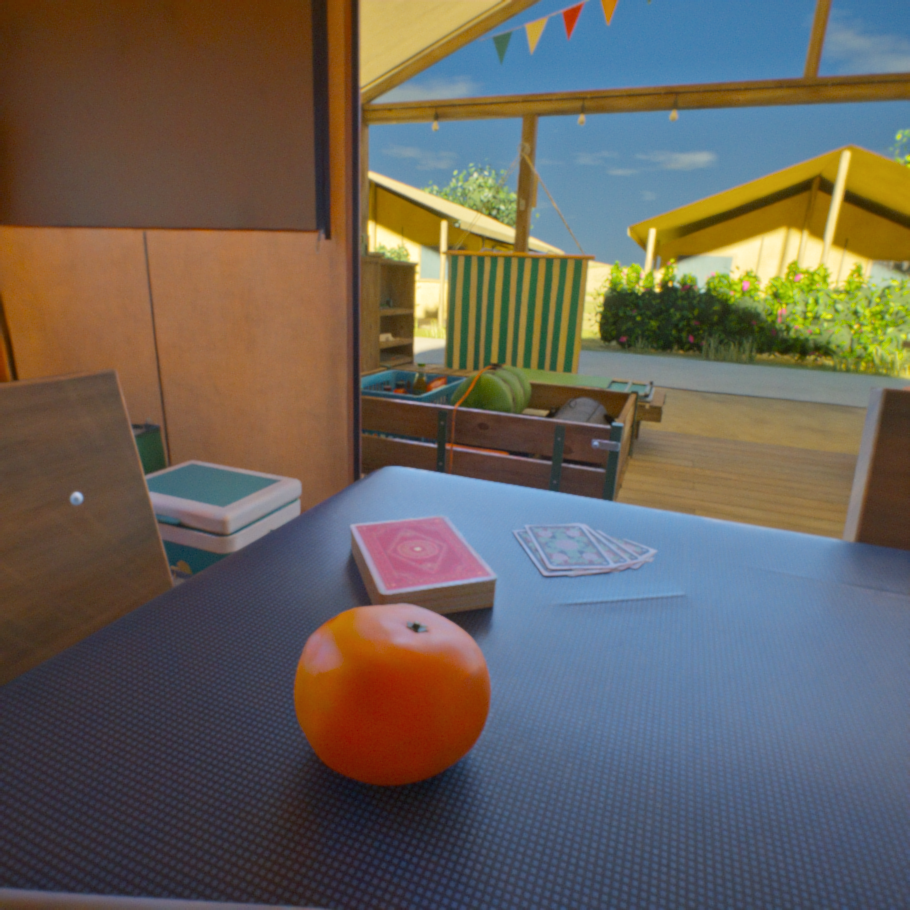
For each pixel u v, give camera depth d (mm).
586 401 2039
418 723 181
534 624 297
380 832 181
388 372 2412
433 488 477
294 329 1652
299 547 362
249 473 1612
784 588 345
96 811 183
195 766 202
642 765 212
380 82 4073
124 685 236
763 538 409
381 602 289
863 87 3141
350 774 186
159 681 240
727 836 185
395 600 290
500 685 251
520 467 1724
